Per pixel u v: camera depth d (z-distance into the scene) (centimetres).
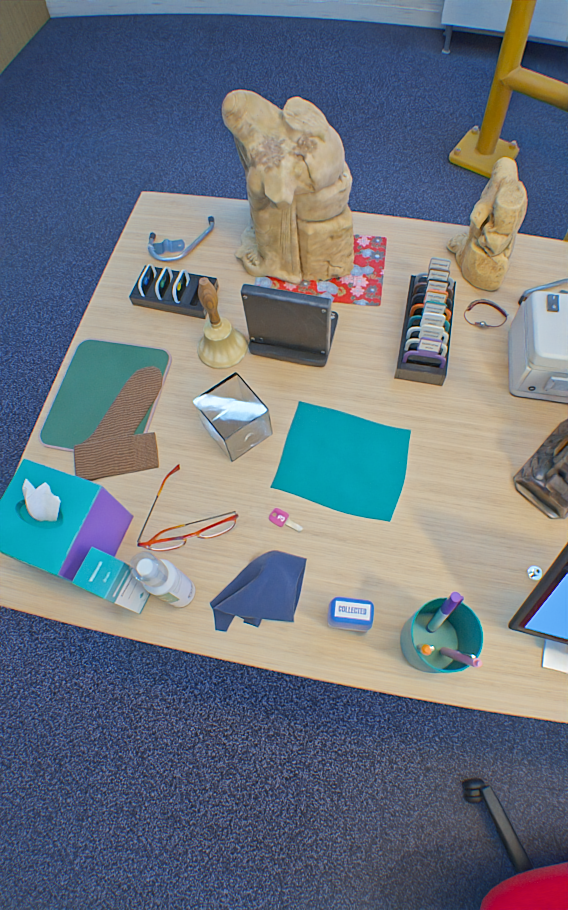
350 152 214.0
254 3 263.0
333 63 244.2
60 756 124.8
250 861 114.2
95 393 82.8
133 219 99.5
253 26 263.3
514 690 63.1
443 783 119.9
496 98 183.7
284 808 119.0
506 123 220.8
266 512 74.0
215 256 94.5
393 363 83.6
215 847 115.7
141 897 111.1
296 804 119.3
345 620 60.6
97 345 86.7
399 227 96.0
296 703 129.0
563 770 119.5
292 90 234.9
